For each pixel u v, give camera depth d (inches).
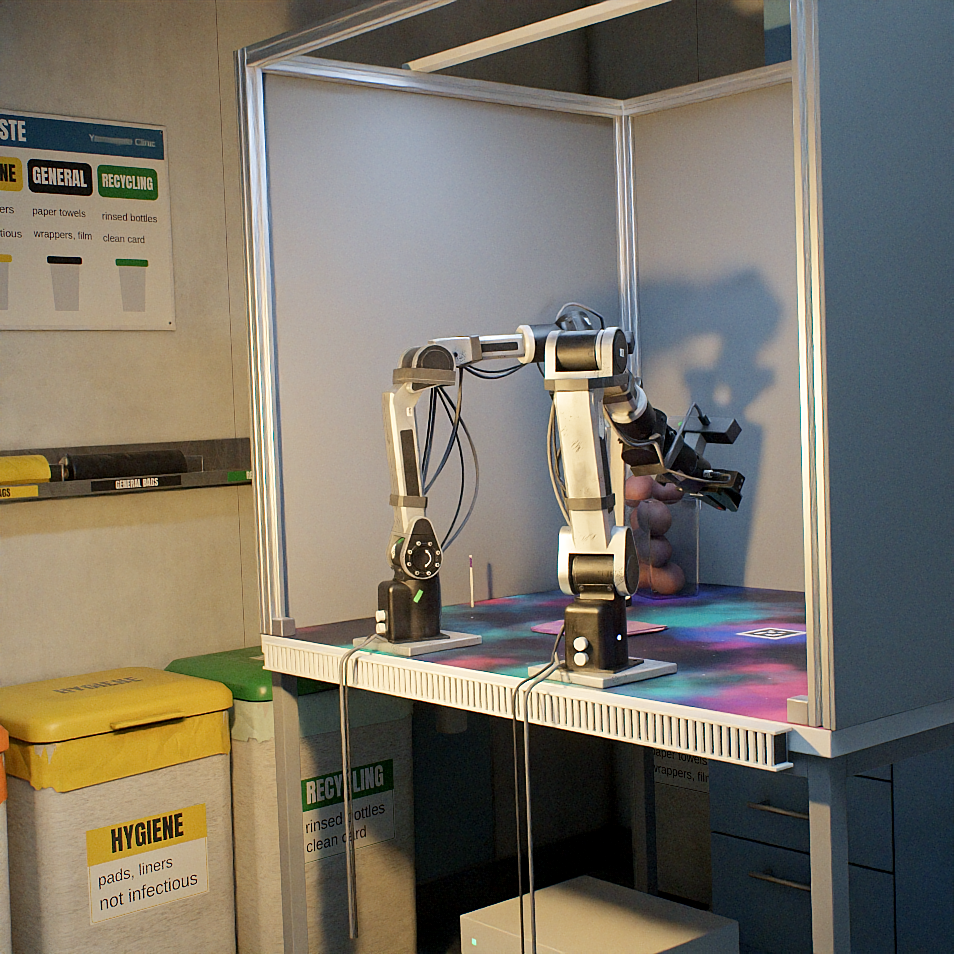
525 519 112.72
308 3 134.39
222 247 128.83
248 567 131.05
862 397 65.23
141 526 124.06
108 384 121.89
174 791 108.45
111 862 105.21
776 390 109.03
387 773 121.47
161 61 124.67
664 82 150.86
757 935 119.98
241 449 130.16
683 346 115.40
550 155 113.74
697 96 111.32
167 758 107.83
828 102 63.37
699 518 115.26
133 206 122.82
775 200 108.05
